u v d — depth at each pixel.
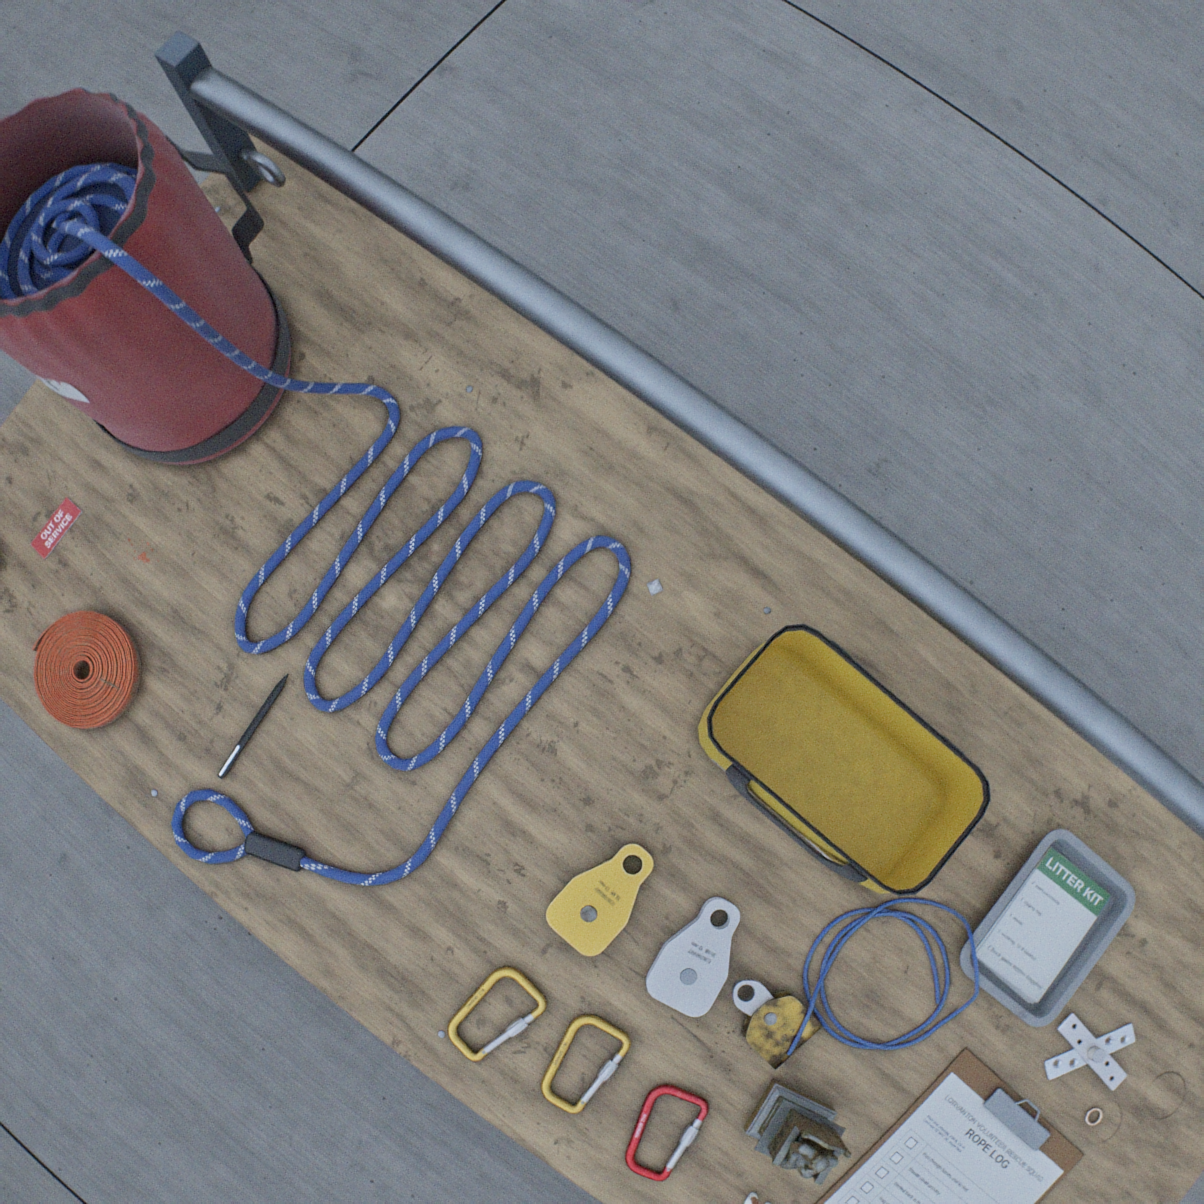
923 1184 1.173
